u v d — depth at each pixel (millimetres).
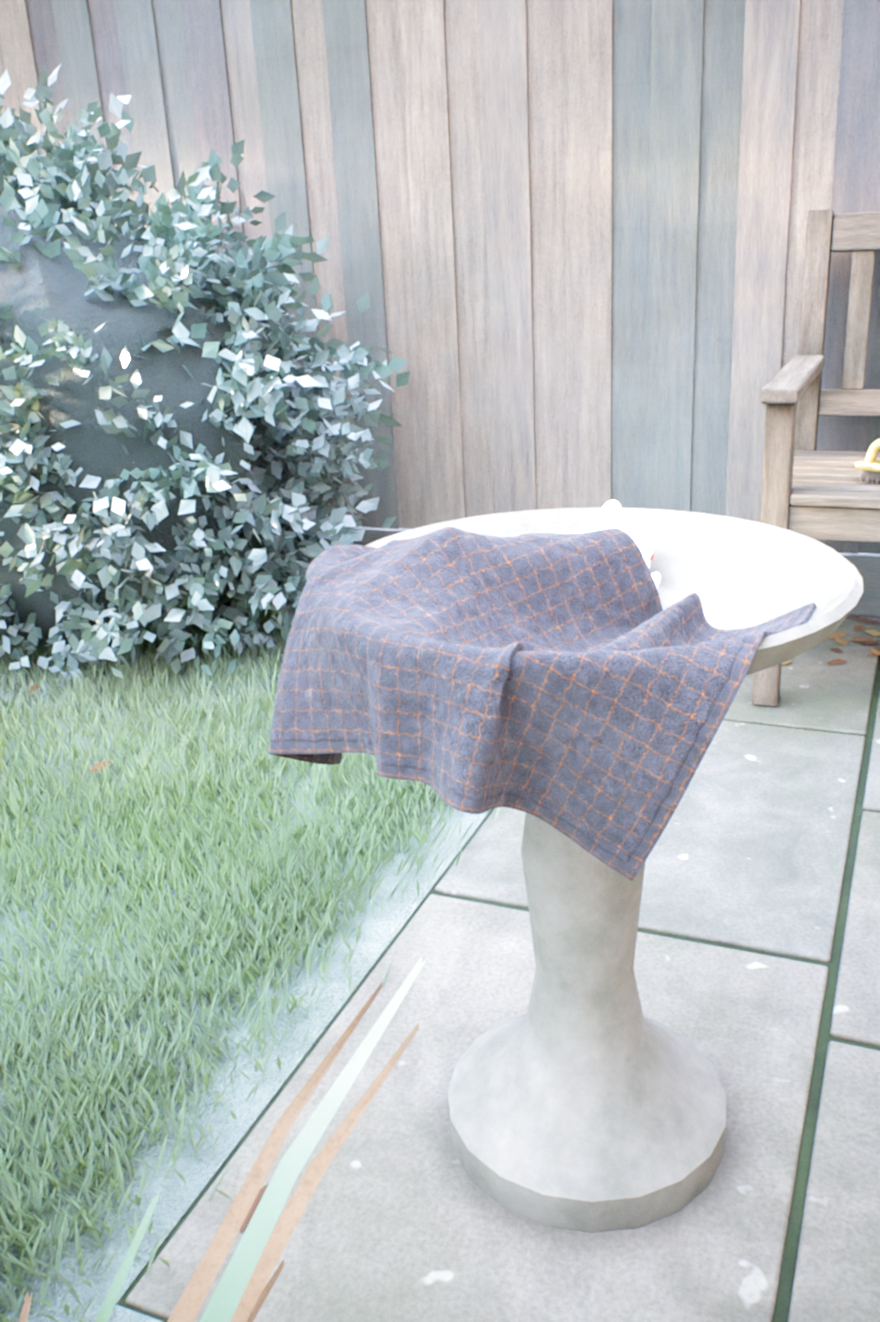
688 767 814
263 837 1827
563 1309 1039
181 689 2530
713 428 2754
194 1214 1162
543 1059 1174
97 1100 1316
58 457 2405
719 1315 1026
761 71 2450
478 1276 1076
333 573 1009
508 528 1236
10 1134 1251
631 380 2789
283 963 1539
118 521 2373
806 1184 1166
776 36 2417
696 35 2473
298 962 1537
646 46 2525
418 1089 1315
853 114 2412
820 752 2080
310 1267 1095
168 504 2351
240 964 1547
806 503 2120
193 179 2301
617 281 2721
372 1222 1141
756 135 2495
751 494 2765
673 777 819
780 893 1655
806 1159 1196
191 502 2346
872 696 2321
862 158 2434
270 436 2689
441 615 936
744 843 1792
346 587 970
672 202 2607
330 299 2491
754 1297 1041
